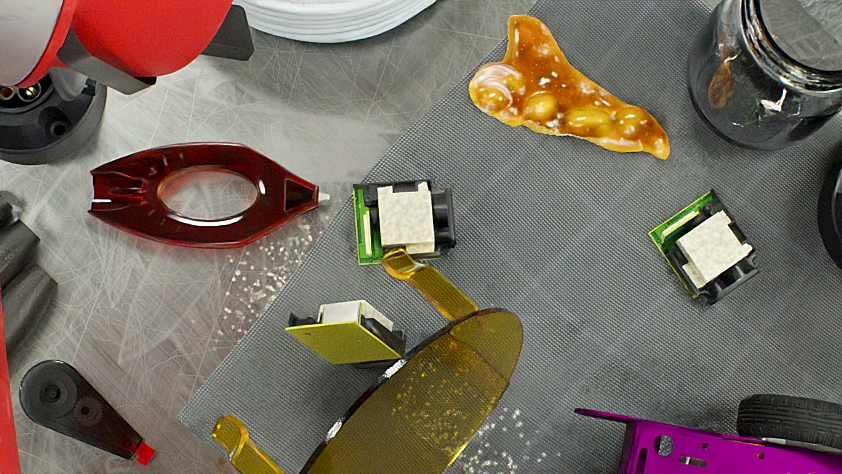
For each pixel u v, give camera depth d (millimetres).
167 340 773
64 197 783
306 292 778
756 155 799
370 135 794
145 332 773
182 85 795
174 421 767
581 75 800
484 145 794
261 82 796
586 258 787
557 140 796
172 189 785
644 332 782
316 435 767
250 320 776
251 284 779
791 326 785
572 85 796
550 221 789
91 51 447
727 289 769
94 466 761
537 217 789
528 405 774
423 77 800
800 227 794
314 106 795
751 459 726
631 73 804
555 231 789
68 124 763
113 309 774
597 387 777
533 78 797
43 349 770
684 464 725
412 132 794
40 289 761
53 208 782
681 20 809
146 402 768
